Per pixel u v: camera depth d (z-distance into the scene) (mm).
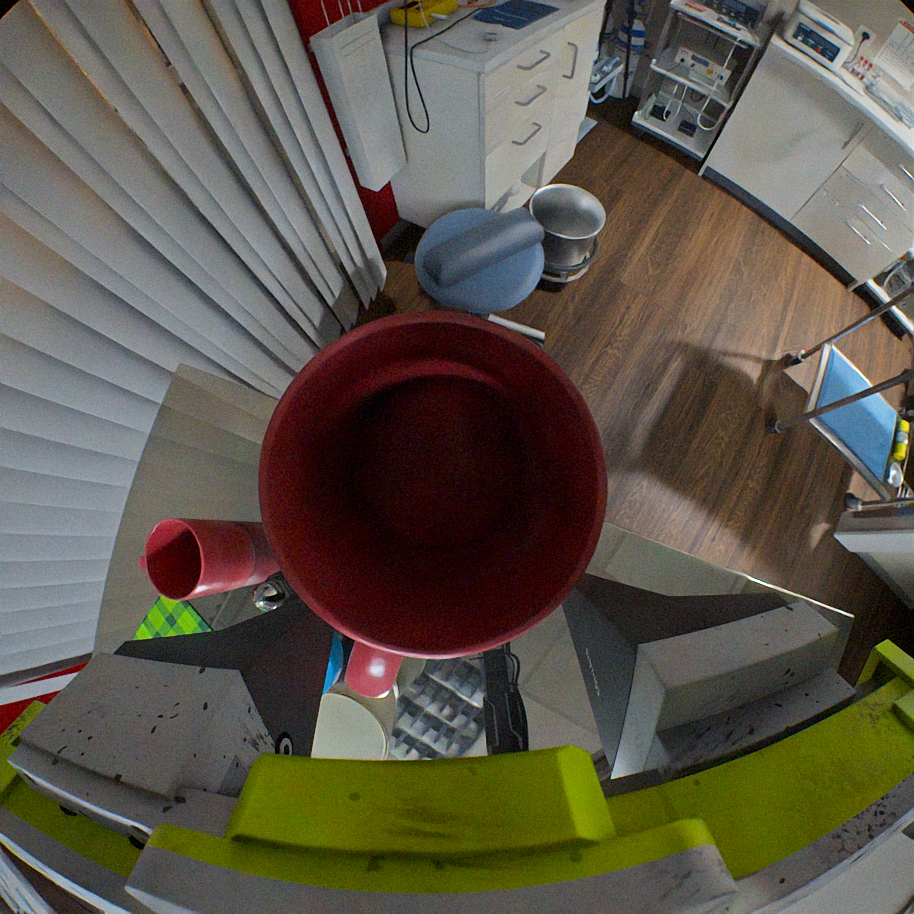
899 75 552
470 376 158
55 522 692
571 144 1396
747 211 1547
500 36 670
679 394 1428
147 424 859
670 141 1519
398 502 183
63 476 666
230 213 719
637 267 1514
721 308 1473
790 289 1475
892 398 1370
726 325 1461
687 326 1467
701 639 58
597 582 100
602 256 1527
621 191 1579
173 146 500
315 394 99
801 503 1338
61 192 372
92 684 51
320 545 113
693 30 1099
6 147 234
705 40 1114
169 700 51
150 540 338
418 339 102
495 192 1154
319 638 100
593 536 91
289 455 100
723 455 1386
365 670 105
